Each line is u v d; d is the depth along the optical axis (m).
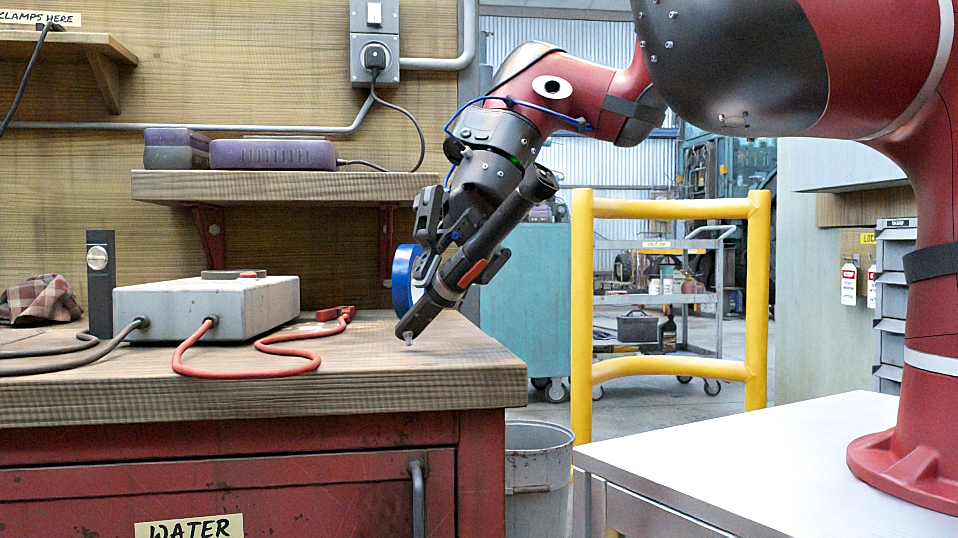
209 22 1.211
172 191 1.034
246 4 1.219
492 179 0.766
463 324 1.035
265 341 0.826
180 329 0.817
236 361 0.721
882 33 0.460
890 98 0.488
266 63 1.228
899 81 0.479
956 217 0.472
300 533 0.696
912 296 0.507
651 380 4.408
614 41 13.002
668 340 4.187
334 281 1.260
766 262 2.678
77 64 1.183
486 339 0.874
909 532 0.409
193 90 1.212
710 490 0.480
